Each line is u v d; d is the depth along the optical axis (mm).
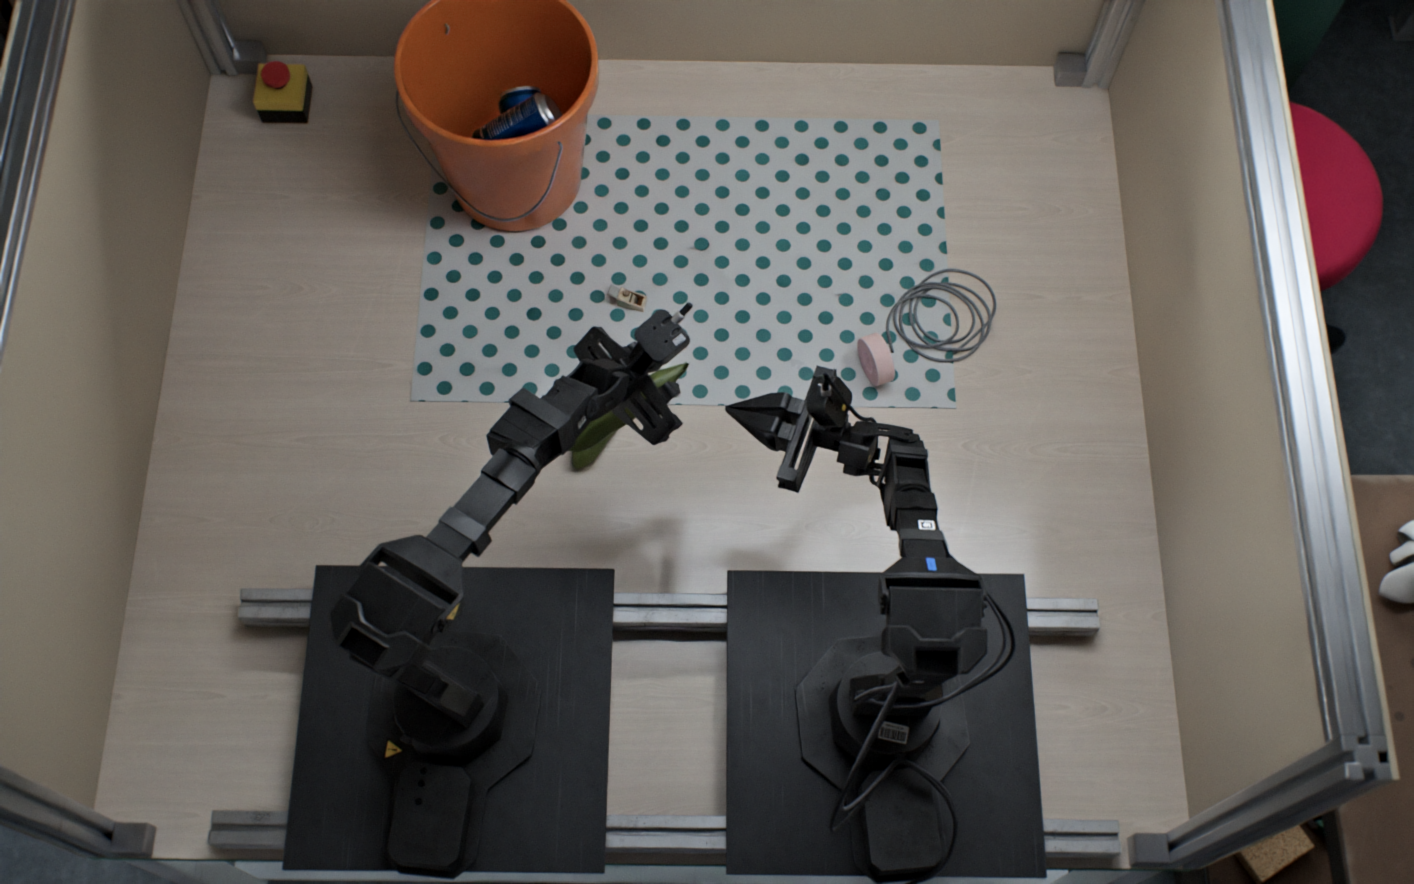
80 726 1847
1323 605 1416
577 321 2156
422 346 2138
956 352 2142
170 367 2124
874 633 1942
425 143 2269
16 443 1662
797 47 2300
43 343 1728
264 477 2063
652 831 1857
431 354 2133
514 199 2104
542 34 2103
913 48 2300
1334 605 1416
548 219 2197
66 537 1798
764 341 2148
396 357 2134
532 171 2040
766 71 2327
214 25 2202
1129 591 2017
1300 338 1532
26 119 1601
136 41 2002
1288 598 1597
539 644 1931
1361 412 3039
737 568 2022
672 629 1977
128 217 1982
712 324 2157
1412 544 1995
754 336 2150
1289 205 1581
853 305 2171
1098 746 1938
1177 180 1983
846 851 1838
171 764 1914
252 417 2096
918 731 1812
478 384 2116
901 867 1779
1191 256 1923
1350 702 1381
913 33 2268
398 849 1780
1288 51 3081
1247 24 1680
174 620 1985
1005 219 2232
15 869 2669
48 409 1743
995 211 2237
